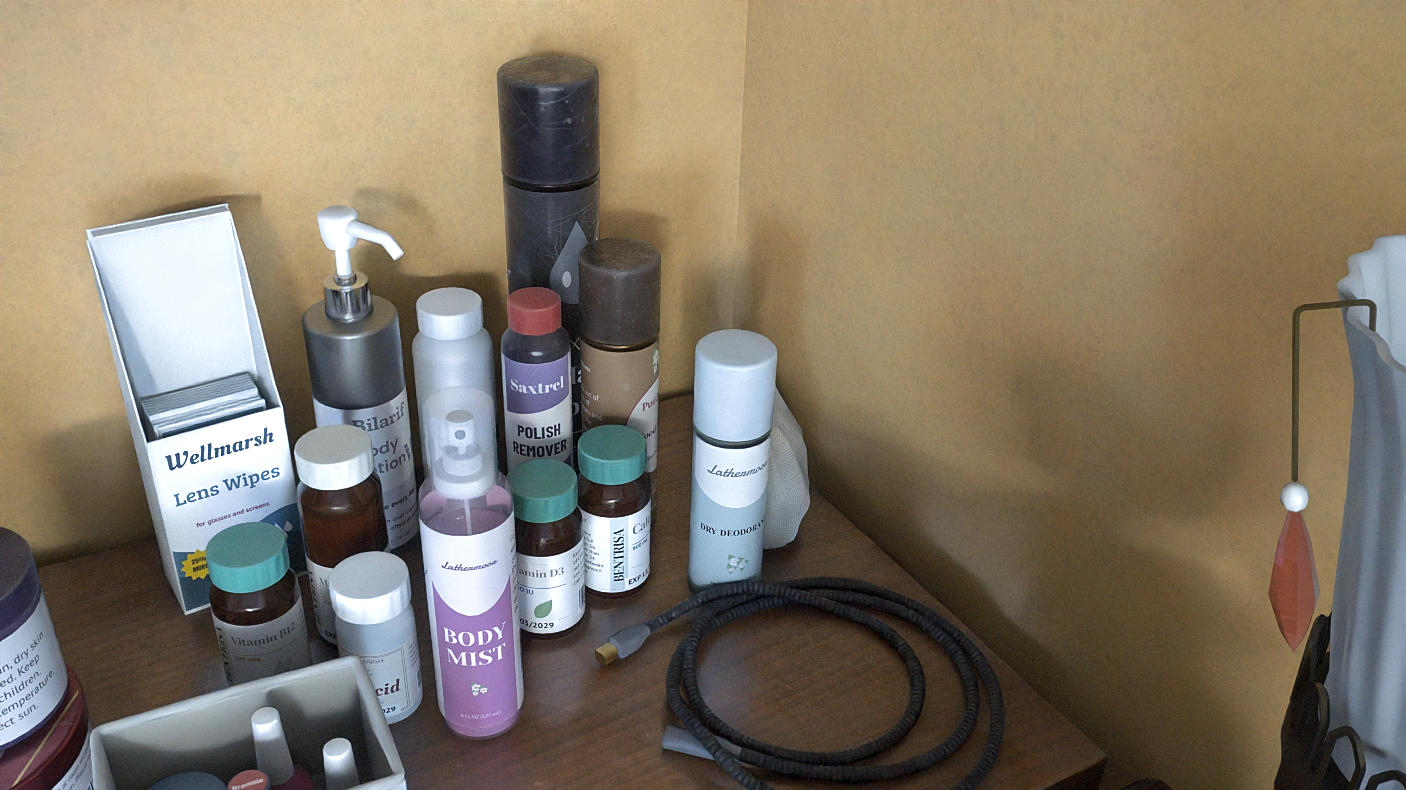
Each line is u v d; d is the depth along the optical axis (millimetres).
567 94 756
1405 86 510
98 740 584
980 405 791
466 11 811
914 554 894
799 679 756
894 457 887
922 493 868
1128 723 742
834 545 866
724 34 914
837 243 885
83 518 842
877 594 817
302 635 721
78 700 645
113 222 764
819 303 923
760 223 969
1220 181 598
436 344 813
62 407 801
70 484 827
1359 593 314
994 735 712
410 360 910
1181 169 615
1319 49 538
